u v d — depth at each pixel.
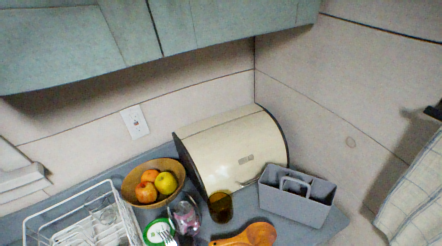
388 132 0.475
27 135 0.556
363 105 0.494
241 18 0.378
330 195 0.685
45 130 0.568
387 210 0.511
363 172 0.604
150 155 0.801
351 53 0.452
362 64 0.444
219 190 0.750
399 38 0.372
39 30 0.275
